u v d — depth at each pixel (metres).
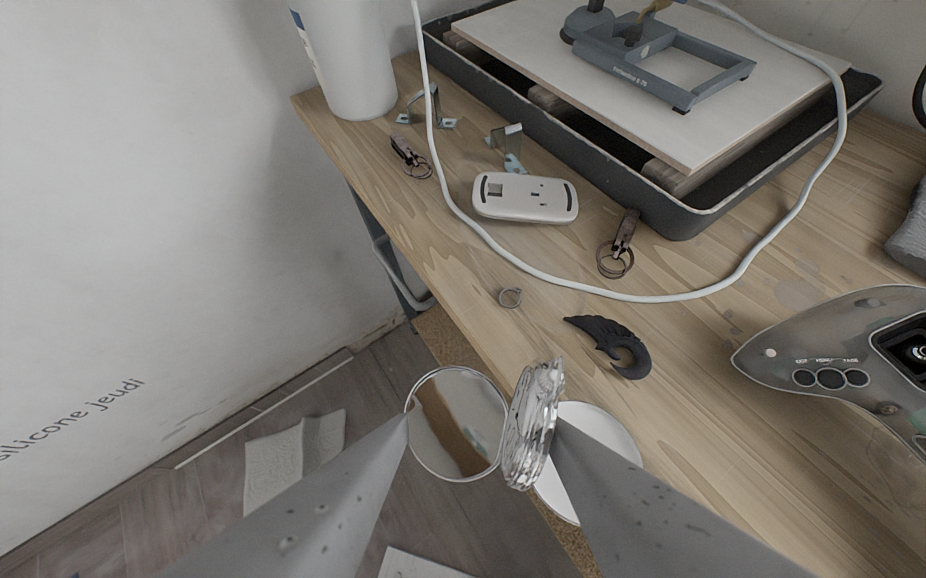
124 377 0.700
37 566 0.902
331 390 1.121
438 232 0.353
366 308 1.043
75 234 0.484
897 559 0.203
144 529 0.936
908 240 0.307
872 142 0.402
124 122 0.433
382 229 0.742
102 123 0.422
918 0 0.378
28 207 0.435
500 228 0.353
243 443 1.045
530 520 0.913
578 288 0.307
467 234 0.350
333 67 0.403
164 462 0.964
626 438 0.155
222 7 0.413
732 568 0.054
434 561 0.875
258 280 0.729
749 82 0.377
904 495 0.219
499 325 0.294
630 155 0.399
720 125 0.339
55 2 0.342
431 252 0.340
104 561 0.902
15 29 0.339
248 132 0.523
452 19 0.542
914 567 0.200
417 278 1.095
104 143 0.436
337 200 0.706
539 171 0.397
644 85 0.365
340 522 0.071
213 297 0.692
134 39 0.390
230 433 1.059
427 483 0.969
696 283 0.309
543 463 0.113
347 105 0.443
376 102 0.449
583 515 0.088
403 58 0.556
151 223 0.531
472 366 1.020
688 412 0.251
